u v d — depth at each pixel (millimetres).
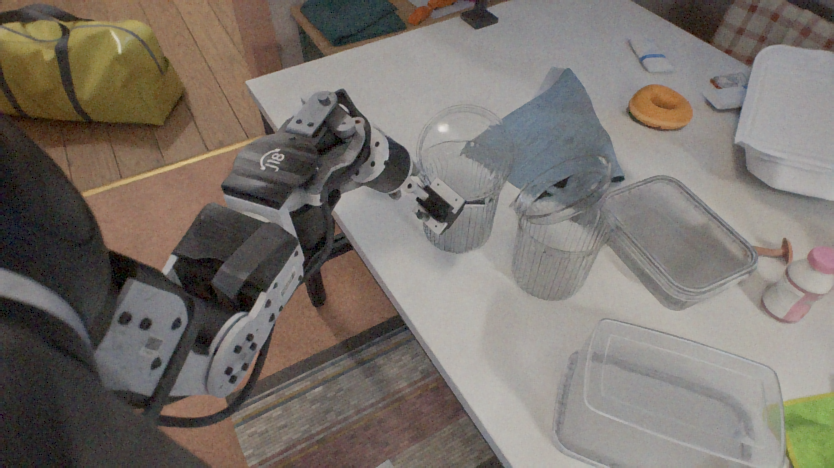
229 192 402
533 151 880
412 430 1306
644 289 707
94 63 1889
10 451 62
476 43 1102
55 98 1939
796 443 564
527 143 893
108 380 246
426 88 997
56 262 155
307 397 1357
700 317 680
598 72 1037
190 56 2380
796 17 1081
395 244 753
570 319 676
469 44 1099
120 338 244
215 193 1829
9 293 130
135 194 1822
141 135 2024
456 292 701
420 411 1337
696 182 840
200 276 379
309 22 1600
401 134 910
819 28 1050
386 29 1562
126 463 88
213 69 2316
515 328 667
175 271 389
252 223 392
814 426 569
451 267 728
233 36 2494
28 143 190
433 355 649
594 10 1197
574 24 1156
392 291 701
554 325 670
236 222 391
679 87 1007
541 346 651
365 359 1427
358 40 1531
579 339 658
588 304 691
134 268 240
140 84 1958
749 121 903
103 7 2659
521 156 874
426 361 1425
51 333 133
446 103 968
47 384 73
